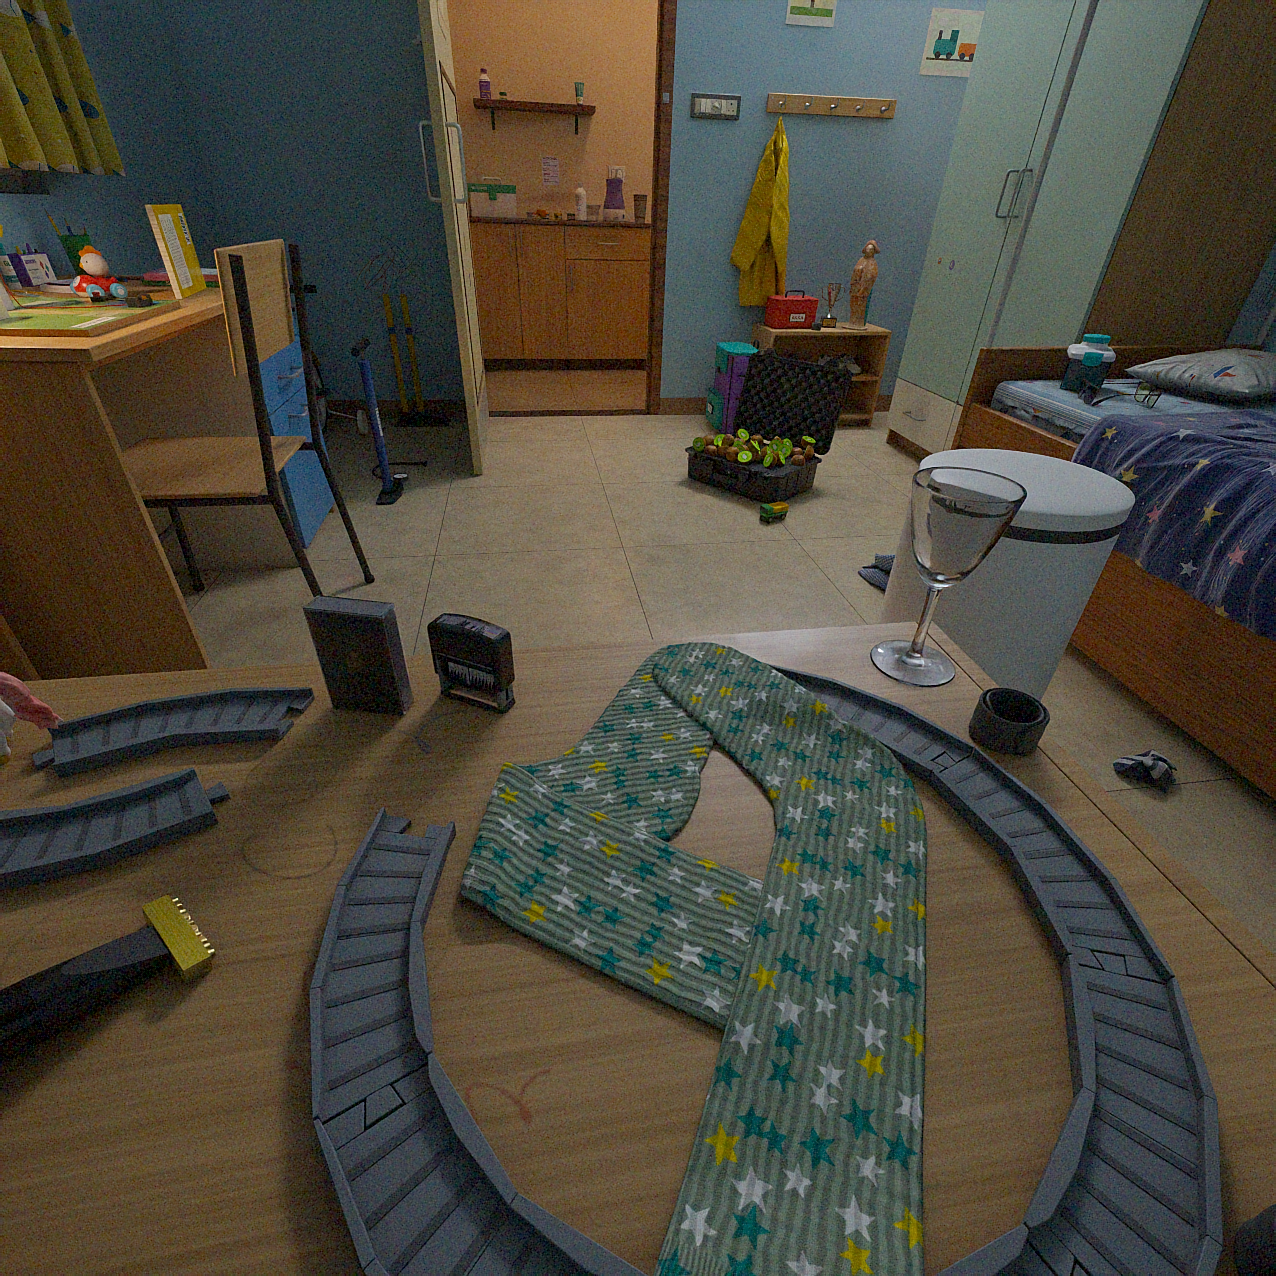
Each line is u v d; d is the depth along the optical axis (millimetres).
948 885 393
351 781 449
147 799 424
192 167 2607
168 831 400
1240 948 366
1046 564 955
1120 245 1943
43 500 1152
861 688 553
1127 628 1512
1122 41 1874
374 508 2366
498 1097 293
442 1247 248
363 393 3266
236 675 544
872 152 3064
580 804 427
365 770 457
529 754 475
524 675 555
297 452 1941
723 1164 272
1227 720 1309
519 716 510
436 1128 279
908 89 2958
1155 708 1518
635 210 4016
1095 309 2034
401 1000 322
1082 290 2043
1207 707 1346
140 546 1221
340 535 2168
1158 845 423
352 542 1831
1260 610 1205
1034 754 491
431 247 2983
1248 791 1306
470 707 518
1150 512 1414
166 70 2472
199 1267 246
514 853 388
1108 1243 256
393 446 2967
